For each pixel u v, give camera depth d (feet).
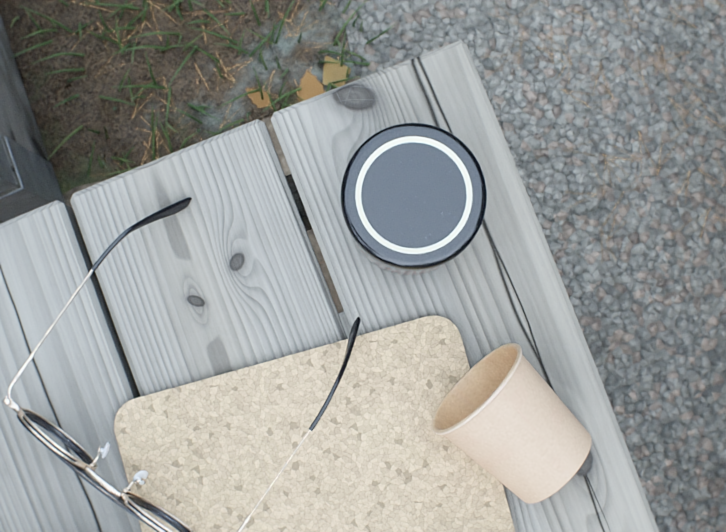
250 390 2.058
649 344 4.622
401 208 1.837
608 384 4.608
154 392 2.074
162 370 2.077
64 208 2.112
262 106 4.715
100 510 2.055
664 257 4.653
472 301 2.088
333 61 4.700
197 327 2.084
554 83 4.715
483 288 2.090
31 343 2.081
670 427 4.593
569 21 4.738
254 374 2.061
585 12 4.742
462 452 2.049
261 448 2.049
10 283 2.091
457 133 2.115
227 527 2.037
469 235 1.832
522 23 4.737
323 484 2.044
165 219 2.101
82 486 2.059
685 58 4.725
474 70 2.129
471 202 1.835
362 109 2.119
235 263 2.094
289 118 2.117
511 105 4.707
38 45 4.688
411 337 2.067
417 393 2.058
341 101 2.120
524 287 2.090
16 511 2.054
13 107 4.371
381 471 2.046
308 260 2.095
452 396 2.040
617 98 4.710
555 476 1.900
